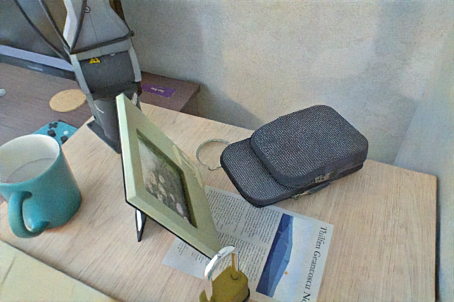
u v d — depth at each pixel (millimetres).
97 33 480
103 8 465
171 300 415
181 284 427
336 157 477
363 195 508
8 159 471
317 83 964
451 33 745
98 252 459
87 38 479
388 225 474
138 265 445
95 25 473
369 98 936
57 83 1102
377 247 453
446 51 742
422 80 856
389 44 831
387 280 424
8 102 1044
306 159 478
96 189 530
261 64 992
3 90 1037
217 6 932
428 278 425
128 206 507
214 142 590
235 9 918
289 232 470
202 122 626
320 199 505
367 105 951
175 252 455
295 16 870
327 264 439
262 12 895
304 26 878
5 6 916
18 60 1040
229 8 922
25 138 472
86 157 575
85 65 496
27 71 1152
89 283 432
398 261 439
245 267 438
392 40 823
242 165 502
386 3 779
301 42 907
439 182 535
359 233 467
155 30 1057
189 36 1024
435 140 626
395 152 1013
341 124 522
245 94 1081
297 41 909
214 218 488
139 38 1100
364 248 452
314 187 486
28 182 419
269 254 449
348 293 414
